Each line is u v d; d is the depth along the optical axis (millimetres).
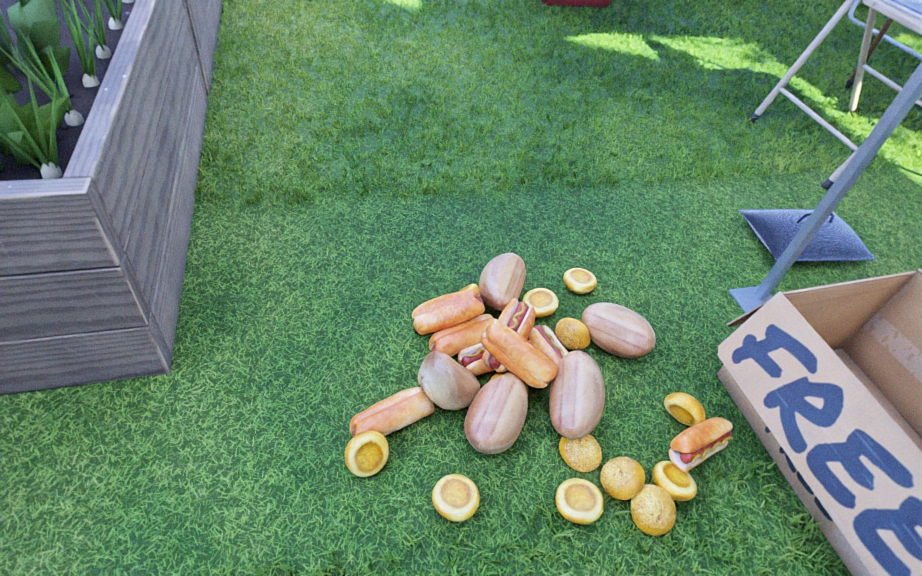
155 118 1060
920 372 1077
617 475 912
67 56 906
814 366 900
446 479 892
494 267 1171
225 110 1585
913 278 1068
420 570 815
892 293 1098
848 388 853
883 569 784
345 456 884
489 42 2165
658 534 888
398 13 2263
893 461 791
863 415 831
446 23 2256
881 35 2127
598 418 952
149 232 957
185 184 1254
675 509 896
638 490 898
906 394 1107
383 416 936
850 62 2487
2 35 867
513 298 1151
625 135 1789
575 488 904
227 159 1461
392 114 1721
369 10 2270
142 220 925
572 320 1111
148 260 937
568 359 977
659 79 2124
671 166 1678
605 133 1761
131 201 879
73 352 904
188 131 1336
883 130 994
